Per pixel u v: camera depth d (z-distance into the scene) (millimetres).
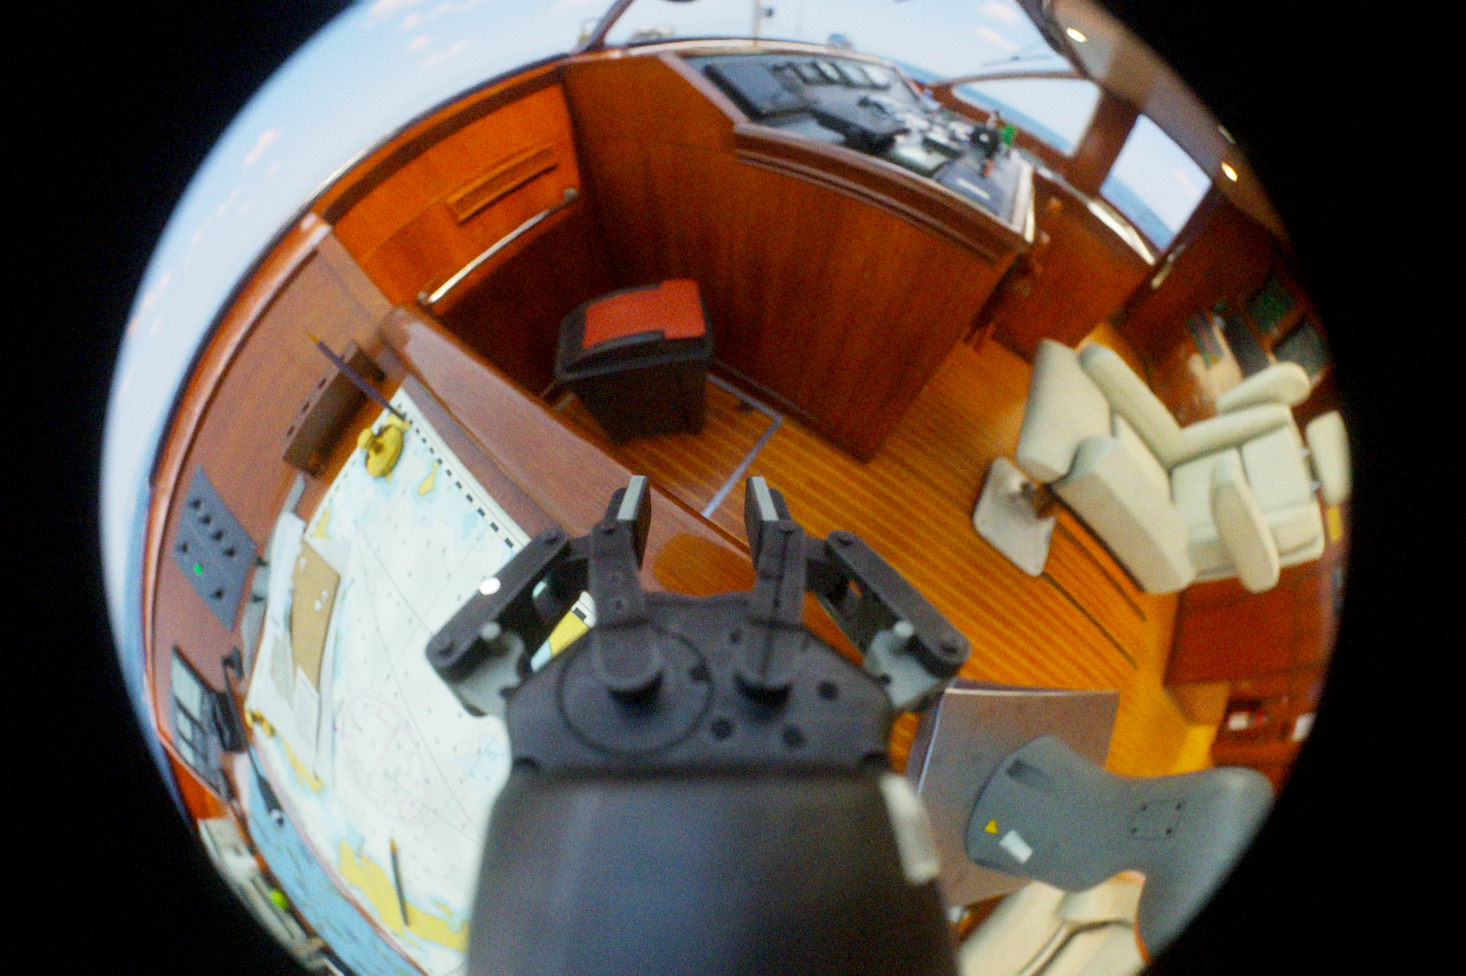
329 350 180
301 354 263
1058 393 700
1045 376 745
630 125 581
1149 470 599
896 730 973
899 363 825
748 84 491
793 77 545
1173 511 454
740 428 1311
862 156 440
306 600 227
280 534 247
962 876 286
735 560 230
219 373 150
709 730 60
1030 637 1051
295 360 258
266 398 234
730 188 658
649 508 156
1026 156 818
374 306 314
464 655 67
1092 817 165
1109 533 613
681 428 1278
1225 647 528
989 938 282
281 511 266
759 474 1253
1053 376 730
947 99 1254
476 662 71
